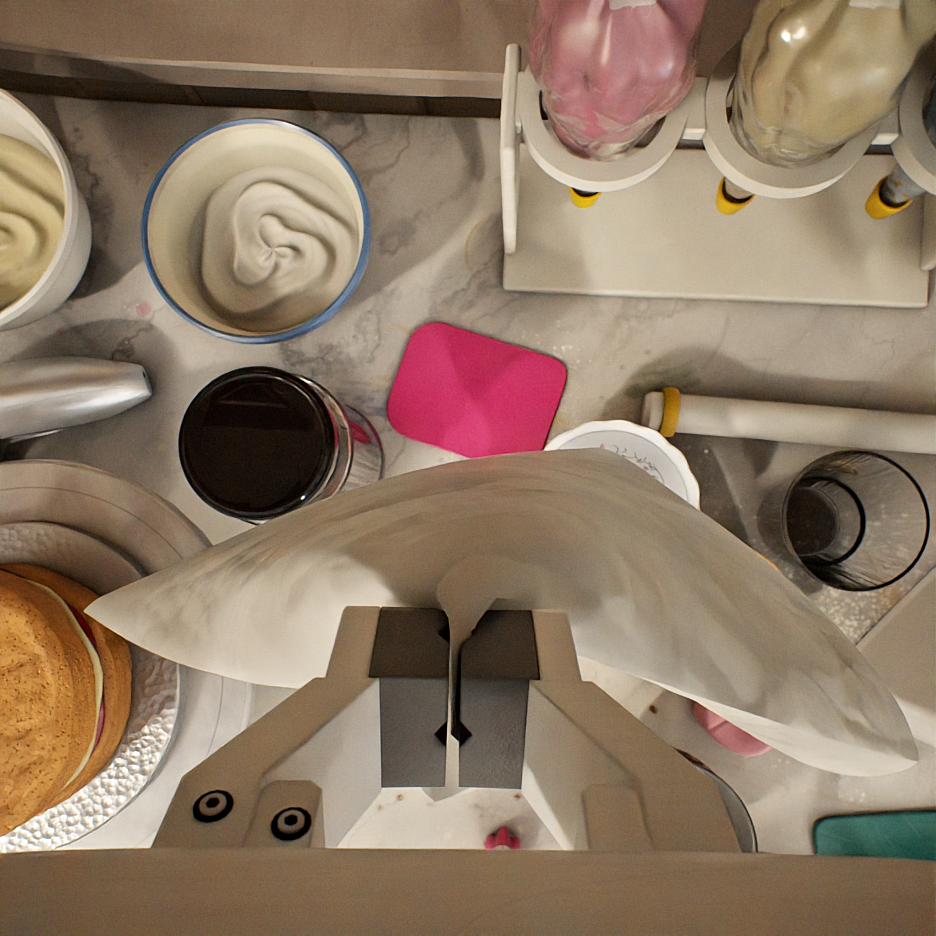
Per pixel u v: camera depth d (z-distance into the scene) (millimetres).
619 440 510
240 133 530
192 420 423
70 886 58
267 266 557
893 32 326
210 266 556
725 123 416
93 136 605
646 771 80
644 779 79
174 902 57
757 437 549
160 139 603
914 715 449
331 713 87
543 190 579
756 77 363
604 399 576
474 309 584
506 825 560
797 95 350
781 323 574
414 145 594
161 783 488
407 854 62
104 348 595
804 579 562
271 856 61
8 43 564
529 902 58
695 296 571
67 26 563
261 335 513
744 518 566
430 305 586
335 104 654
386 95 635
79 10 563
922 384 567
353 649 98
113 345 594
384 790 566
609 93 347
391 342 585
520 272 576
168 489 586
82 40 562
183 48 559
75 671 420
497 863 61
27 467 504
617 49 333
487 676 94
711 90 417
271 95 647
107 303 597
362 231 525
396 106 651
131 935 55
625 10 325
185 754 488
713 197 573
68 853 62
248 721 490
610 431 513
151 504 499
